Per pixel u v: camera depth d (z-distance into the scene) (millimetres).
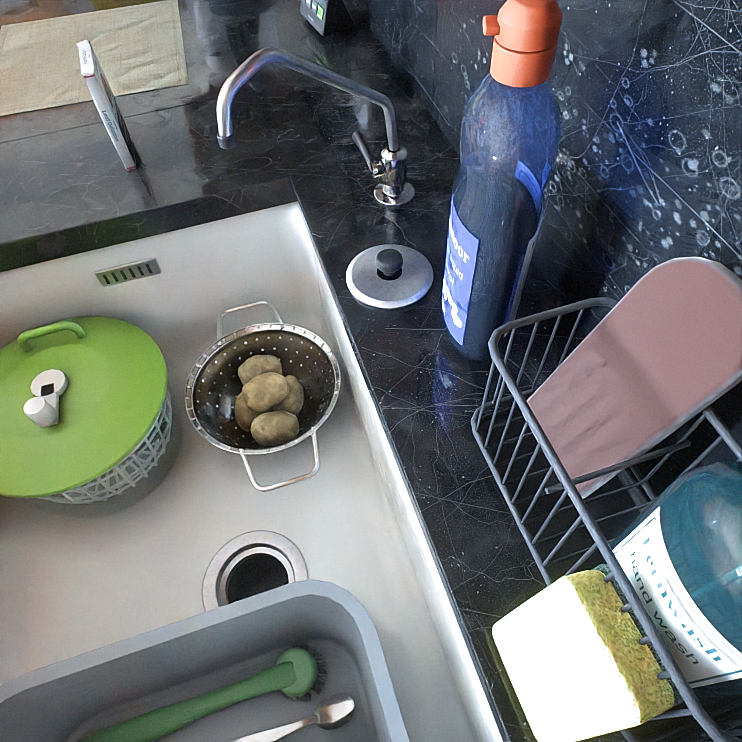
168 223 616
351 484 675
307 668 527
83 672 465
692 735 295
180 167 635
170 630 475
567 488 278
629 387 325
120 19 859
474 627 347
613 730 250
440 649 541
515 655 312
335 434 715
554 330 361
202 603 605
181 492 680
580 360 357
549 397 380
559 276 487
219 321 727
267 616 500
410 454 416
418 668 556
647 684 242
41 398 548
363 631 467
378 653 457
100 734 522
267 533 645
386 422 433
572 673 269
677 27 298
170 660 505
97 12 877
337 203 587
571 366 363
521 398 308
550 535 374
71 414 577
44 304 658
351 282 511
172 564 630
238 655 550
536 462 405
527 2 277
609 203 393
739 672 238
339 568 619
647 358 315
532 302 497
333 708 536
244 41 803
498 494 395
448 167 614
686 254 337
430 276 512
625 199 376
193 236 649
